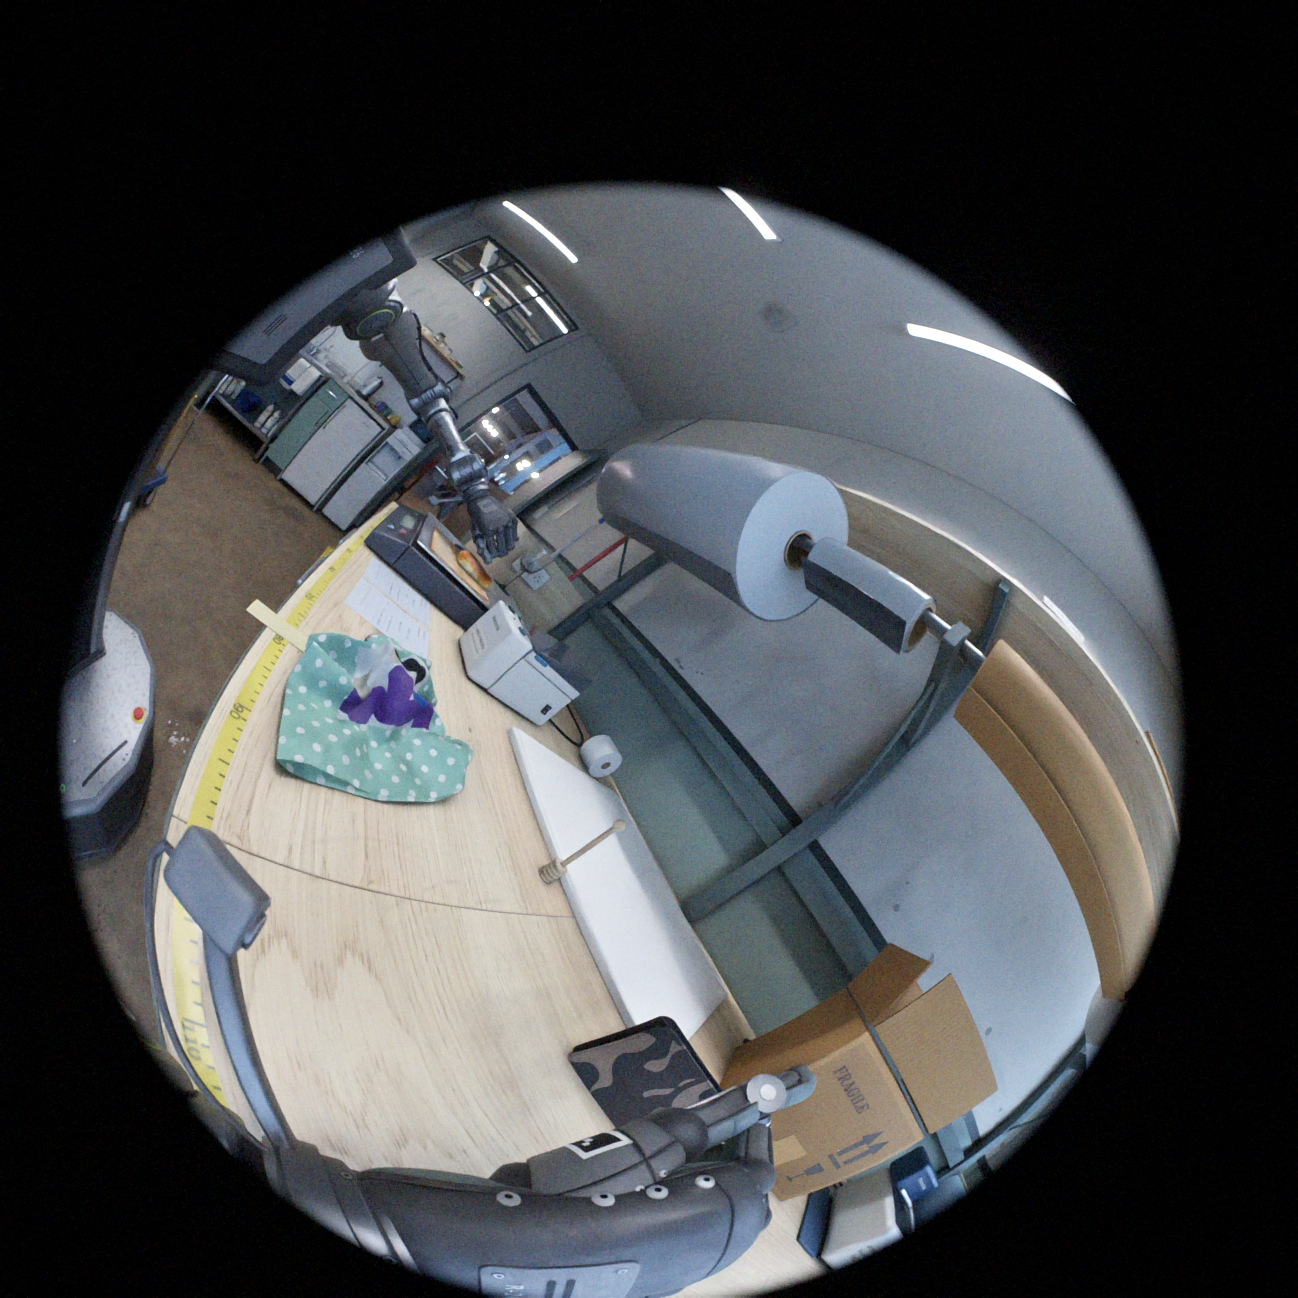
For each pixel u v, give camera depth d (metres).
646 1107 0.164
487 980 0.205
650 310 1.069
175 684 0.423
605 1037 0.202
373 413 1.290
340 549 0.350
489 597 0.695
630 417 2.535
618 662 1.117
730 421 1.765
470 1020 0.166
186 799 0.077
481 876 0.281
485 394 1.878
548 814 0.449
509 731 0.535
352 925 0.146
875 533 0.608
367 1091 0.076
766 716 0.808
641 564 1.226
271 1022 0.062
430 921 0.201
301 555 1.330
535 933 0.288
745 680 0.875
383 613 0.387
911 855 0.523
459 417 1.957
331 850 0.164
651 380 1.923
